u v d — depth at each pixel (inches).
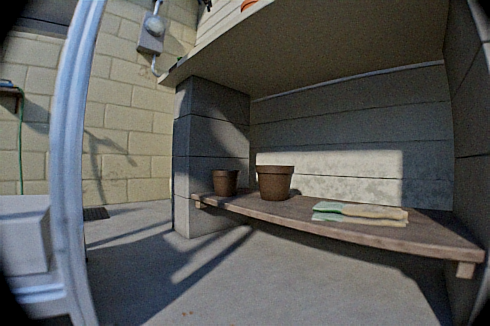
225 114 38.52
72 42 8.71
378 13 15.82
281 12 17.65
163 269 21.87
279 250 29.04
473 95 11.11
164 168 65.52
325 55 25.54
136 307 14.48
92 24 9.41
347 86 32.83
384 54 23.16
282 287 19.44
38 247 8.96
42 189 38.21
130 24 54.02
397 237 12.77
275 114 44.11
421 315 12.15
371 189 29.71
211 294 17.92
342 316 14.26
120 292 16.12
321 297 17.32
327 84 35.38
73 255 8.92
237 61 28.49
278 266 24.11
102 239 27.95
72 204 9.17
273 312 15.49
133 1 53.46
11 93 29.49
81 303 8.92
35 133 36.91
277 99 44.02
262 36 22.03
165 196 65.63
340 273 21.60
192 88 32.84
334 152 34.51
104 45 48.83
